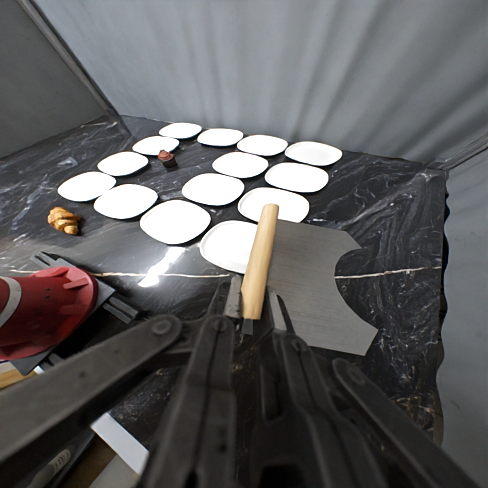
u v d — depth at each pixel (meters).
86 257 0.365
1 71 0.556
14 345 0.235
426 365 0.231
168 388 0.233
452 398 0.201
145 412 0.221
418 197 0.406
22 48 0.565
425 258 0.318
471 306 0.243
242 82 0.483
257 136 0.594
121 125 0.757
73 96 0.724
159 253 0.360
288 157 0.516
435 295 0.280
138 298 0.307
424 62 0.322
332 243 0.141
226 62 0.454
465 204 0.352
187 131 0.667
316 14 0.324
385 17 0.297
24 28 0.548
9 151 0.661
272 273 0.119
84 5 0.469
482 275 0.248
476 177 0.362
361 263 0.320
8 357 0.229
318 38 0.348
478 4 0.254
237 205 0.427
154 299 0.305
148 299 0.305
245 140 0.588
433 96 0.358
